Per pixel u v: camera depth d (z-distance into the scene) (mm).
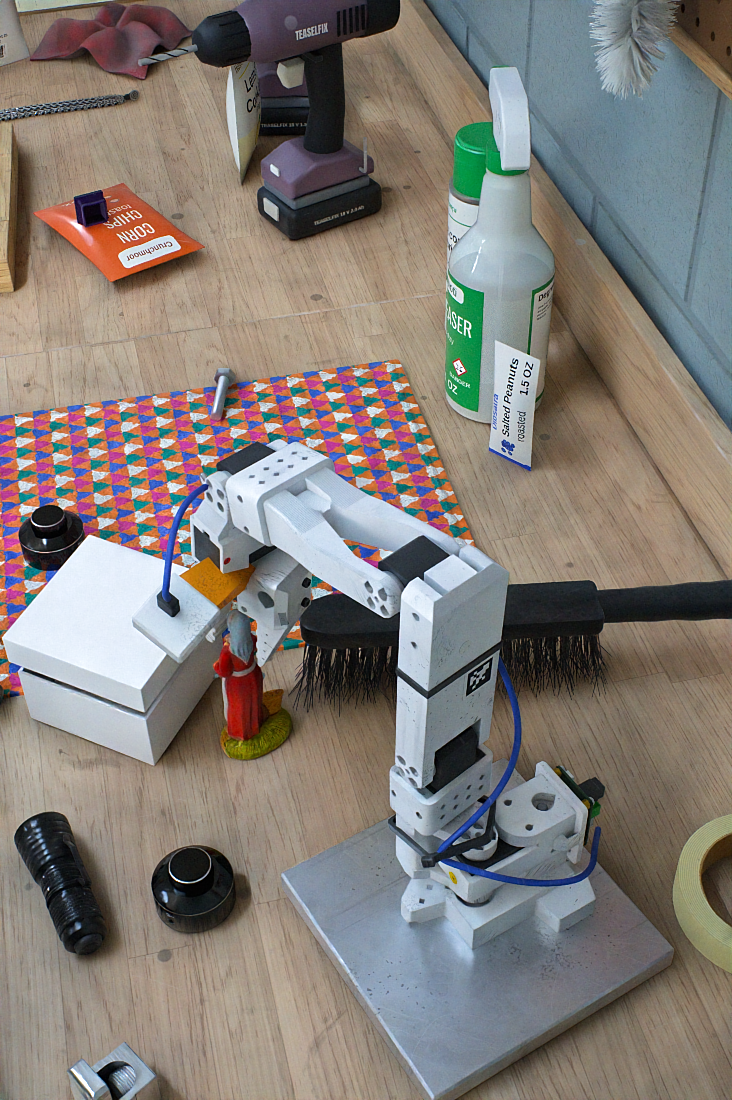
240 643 873
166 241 1387
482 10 1498
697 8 955
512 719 959
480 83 1500
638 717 958
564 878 818
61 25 1785
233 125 1484
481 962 802
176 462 1165
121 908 852
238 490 742
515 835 778
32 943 835
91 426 1203
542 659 956
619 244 1233
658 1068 772
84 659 887
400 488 1136
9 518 1116
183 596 767
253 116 1495
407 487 1137
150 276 1389
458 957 805
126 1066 754
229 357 1284
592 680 977
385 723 958
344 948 810
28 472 1158
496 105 1051
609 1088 763
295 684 985
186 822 899
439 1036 769
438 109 1626
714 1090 762
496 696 974
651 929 817
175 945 832
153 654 889
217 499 767
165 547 1088
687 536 1094
